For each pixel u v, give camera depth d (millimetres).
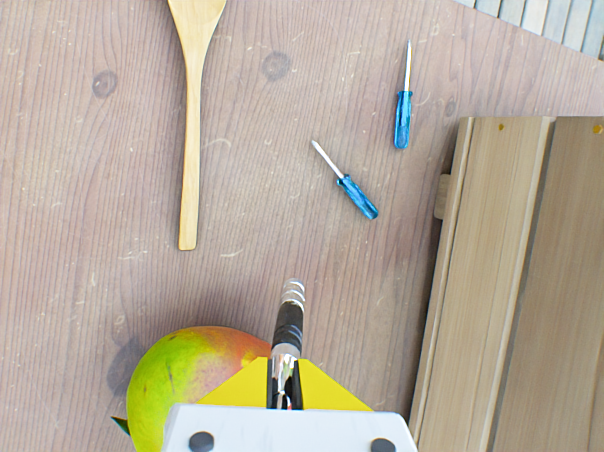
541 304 290
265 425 113
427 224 404
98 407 324
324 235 370
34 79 283
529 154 310
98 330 317
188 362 248
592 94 454
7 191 286
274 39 333
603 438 249
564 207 282
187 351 252
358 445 108
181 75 314
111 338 321
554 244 286
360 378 401
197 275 337
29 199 291
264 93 336
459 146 375
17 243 292
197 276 337
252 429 111
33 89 284
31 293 299
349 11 351
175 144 318
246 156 337
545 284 289
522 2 1370
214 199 333
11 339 298
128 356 327
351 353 394
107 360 322
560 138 289
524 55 416
